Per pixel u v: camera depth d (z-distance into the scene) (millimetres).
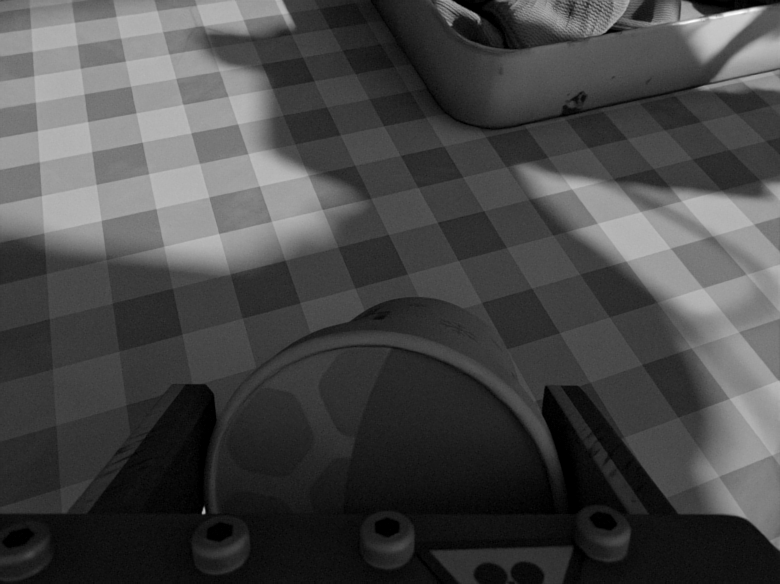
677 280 288
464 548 69
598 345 265
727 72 372
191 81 360
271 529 72
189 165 319
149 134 331
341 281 279
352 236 295
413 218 304
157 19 396
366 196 311
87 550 69
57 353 251
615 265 292
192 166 318
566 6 349
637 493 97
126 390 242
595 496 106
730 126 358
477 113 334
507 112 333
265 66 372
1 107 339
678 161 338
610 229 305
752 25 348
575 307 276
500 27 381
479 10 402
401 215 305
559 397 131
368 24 404
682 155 341
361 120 346
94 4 403
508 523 73
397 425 117
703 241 303
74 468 223
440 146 336
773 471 235
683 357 263
